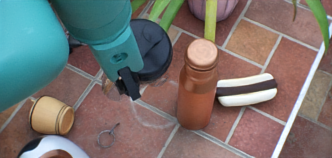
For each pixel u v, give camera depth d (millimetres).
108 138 1008
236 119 1033
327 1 1205
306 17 1178
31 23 343
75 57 1113
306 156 1644
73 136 1010
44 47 343
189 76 853
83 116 1034
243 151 994
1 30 336
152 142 1003
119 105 1048
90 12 416
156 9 849
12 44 333
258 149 996
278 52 1123
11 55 332
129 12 482
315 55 1119
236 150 997
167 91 1067
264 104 1051
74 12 415
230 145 1001
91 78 1087
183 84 879
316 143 1670
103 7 418
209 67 811
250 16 1179
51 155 747
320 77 1811
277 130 1018
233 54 1121
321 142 1672
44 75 358
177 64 1104
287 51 1125
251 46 1132
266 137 1010
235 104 1018
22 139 1005
